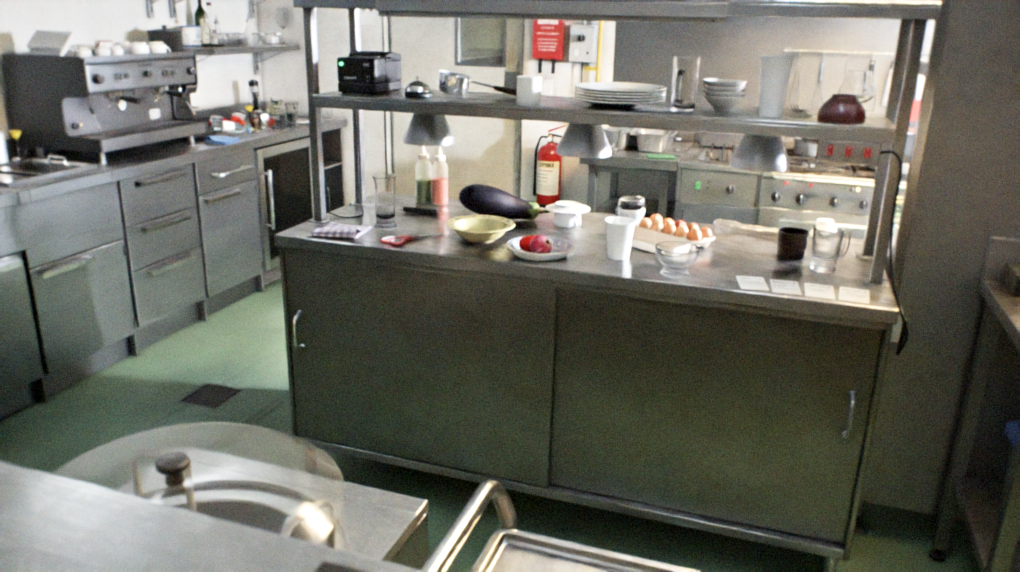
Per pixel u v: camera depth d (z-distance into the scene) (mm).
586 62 4662
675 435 2317
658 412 2313
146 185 3658
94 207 3434
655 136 4141
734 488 2304
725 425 2256
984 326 2220
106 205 3495
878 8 1945
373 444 2667
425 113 2424
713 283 2142
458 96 2552
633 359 2290
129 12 4275
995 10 2049
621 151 4205
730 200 3916
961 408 2368
